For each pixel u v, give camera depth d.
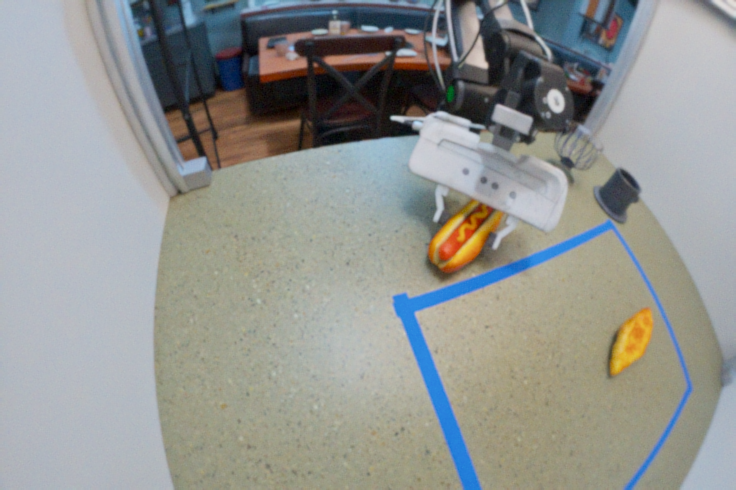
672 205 0.386
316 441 0.209
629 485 0.128
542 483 0.169
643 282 0.327
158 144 0.297
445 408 0.232
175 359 0.238
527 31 0.227
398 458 0.202
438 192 0.317
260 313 0.282
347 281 0.313
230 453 0.189
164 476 0.149
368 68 1.085
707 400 0.152
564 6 2.244
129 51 0.181
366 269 0.324
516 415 0.223
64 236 0.133
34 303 0.087
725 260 0.225
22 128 0.074
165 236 0.332
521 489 0.169
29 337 0.073
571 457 0.182
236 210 0.366
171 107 2.211
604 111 0.509
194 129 0.700
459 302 0.304
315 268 0.321
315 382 0.244
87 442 0.086
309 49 0.819
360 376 0.251
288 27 1.821
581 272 0.336
